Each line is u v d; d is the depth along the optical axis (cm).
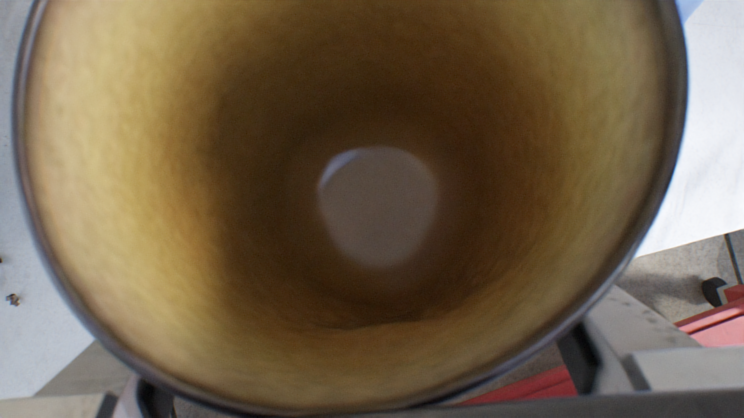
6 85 47.2
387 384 7.0
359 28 12.5
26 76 7.3
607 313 9.2
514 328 7.0
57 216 7.4
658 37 6.9
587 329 9.2
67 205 7.6
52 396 7.8
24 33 7.3
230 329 9.2
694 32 49.6
